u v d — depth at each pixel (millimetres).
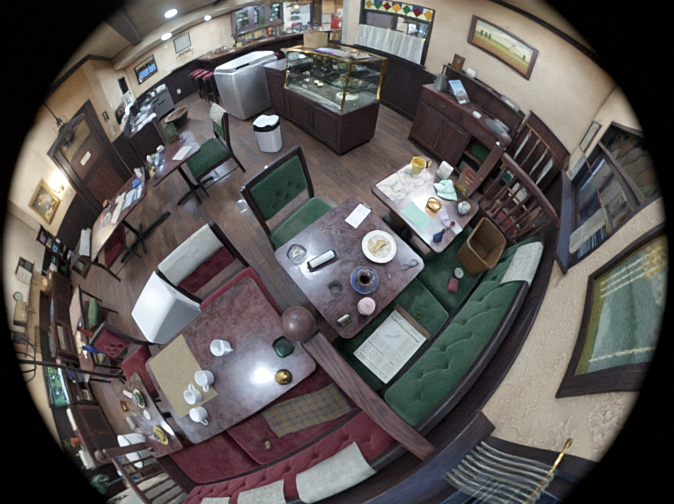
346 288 1112
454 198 1333
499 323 807
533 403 303
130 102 1354
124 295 1639
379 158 2320
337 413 1044
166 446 646
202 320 1022
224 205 2052
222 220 1985
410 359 1190
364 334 1235
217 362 945
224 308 1054
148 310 1143
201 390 874
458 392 659
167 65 2070
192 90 3351
